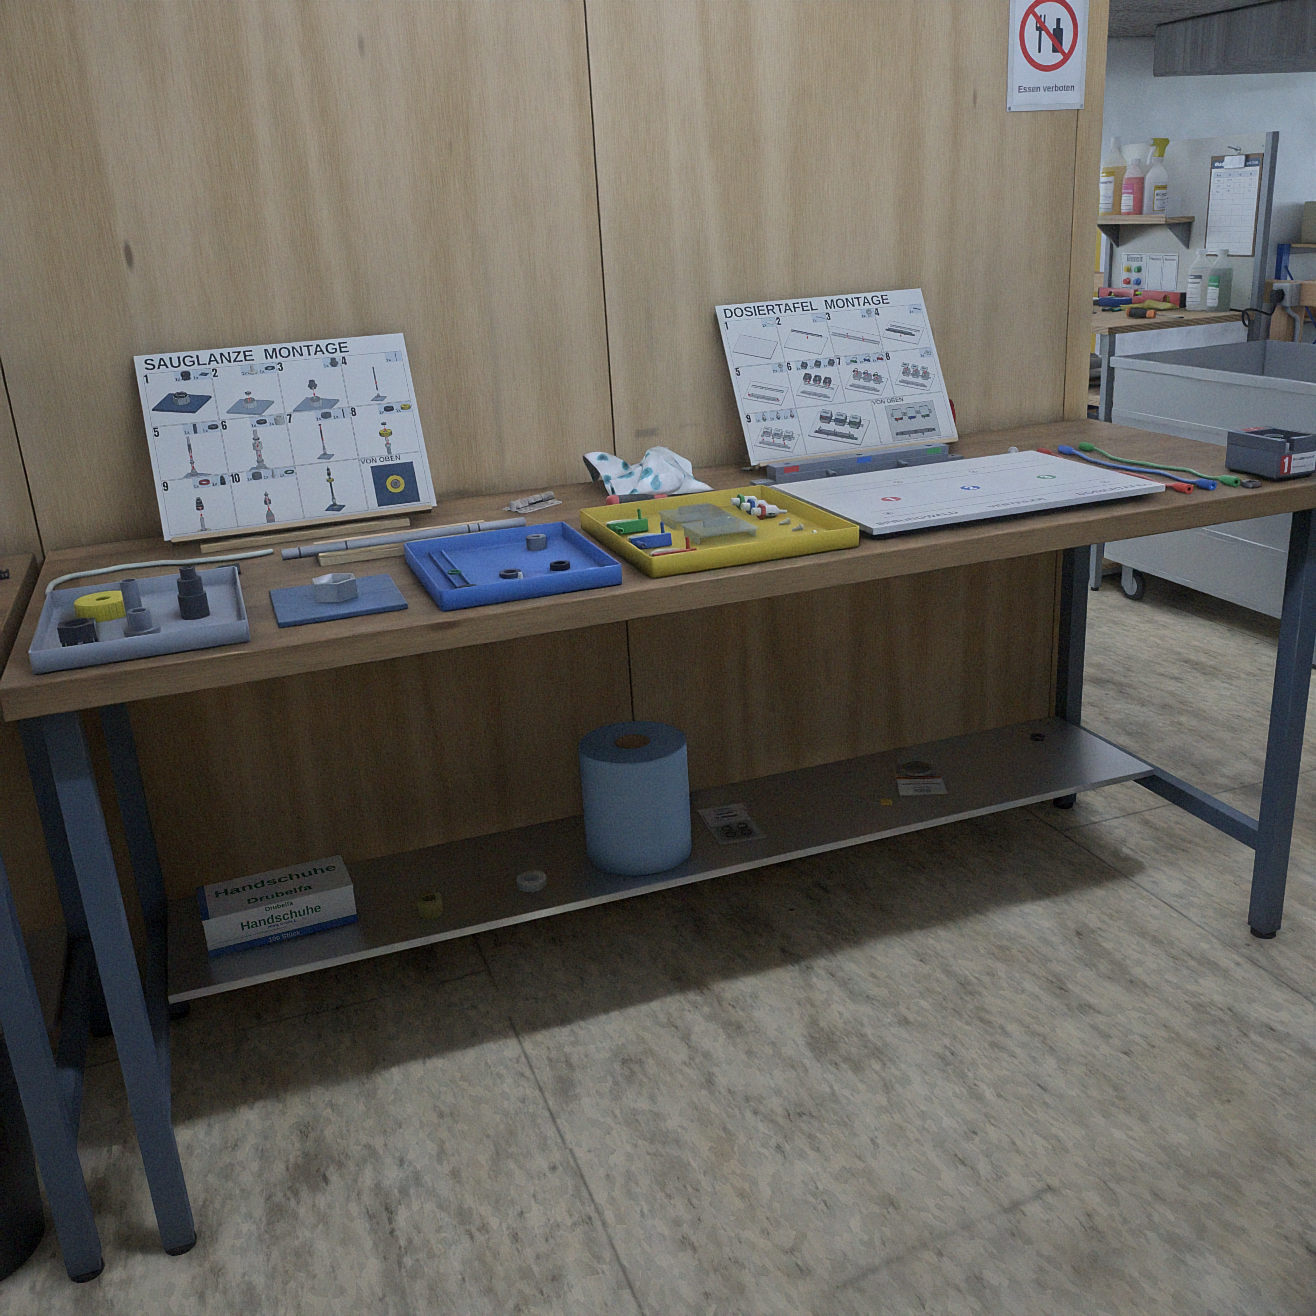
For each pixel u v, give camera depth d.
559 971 2.366
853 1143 1.896
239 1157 1.941
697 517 1.934
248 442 2.037
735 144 2.255
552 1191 1.838
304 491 2.047
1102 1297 1.611
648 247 2.257
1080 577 2.687
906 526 1.823
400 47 2.028
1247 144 4.173
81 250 1.960
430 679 2.354
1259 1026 2.101
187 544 2.039
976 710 2.804
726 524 1.882
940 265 2.459
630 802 2.198
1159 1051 2.056
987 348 2.548
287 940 2.110
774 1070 2.064
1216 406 3.693
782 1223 1.756
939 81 2.350
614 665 2.473
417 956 2.440
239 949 2.085
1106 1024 2.129
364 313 2.127
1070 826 2.785
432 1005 2.286
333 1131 1.985
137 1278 1.728
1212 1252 1.668
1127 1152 1.847
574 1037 2.175
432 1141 1.951
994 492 1.972
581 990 2.304
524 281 2.201
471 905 2.183
